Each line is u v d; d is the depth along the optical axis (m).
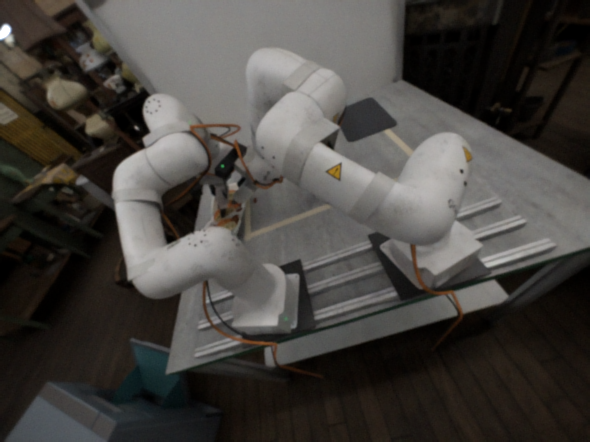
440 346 1.003
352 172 0.233
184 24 0.780
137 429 0.749
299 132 0.247
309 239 0.636
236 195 0.617
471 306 0.866
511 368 0.886
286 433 0.997
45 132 4.564
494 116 1.458
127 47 0.797
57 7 2.526
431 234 0.235
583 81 1.685
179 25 0.779
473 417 0.840
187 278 0.318
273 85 0.308
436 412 0.881
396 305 0.457
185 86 0.915
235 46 0.849
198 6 0.754
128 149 1.624
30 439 0.757
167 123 0.370
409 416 0.899
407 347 1.041
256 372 0.825
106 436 0.678
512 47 1.166
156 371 1.108
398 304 0.455
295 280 0.534
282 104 0.268
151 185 0.385
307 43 0.883
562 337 0.891
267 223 0.738
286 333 0.468
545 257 0.418
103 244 2.652
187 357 0.539
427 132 0.749
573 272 0.559
